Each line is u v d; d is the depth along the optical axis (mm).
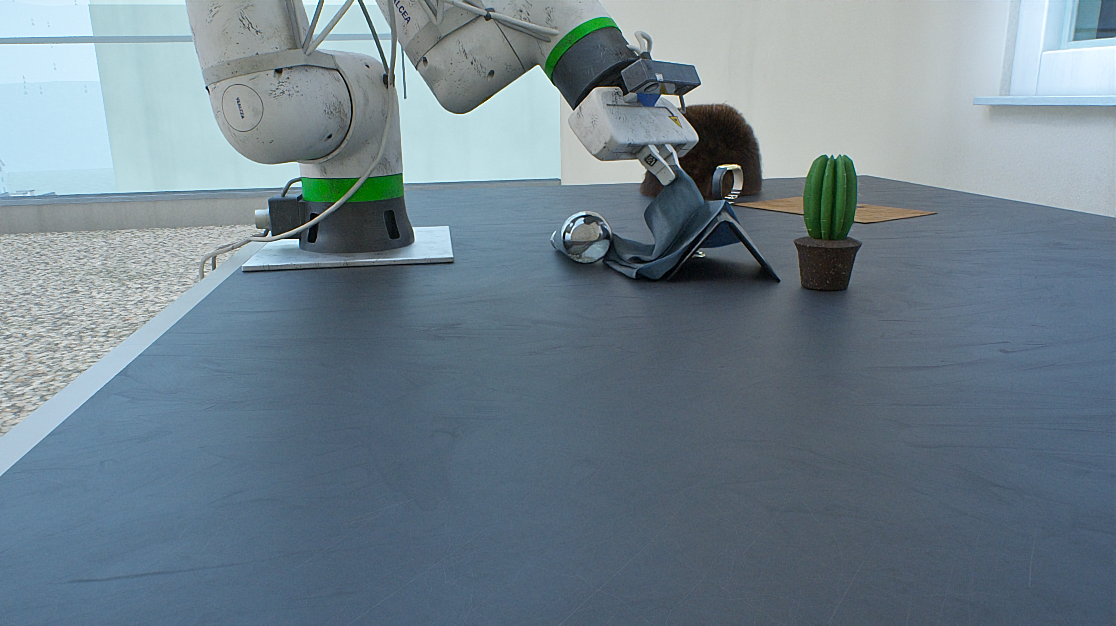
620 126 907
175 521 401
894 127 1999
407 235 1105
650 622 317
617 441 484
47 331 3674
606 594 335
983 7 1661
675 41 3682
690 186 949
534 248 1112
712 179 1601
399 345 683
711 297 823
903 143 1965
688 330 709
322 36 868
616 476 439
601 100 900
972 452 460
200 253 5531
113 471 458
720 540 374
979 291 825
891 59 1996
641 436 490
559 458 463
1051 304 770
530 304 810
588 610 325
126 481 445
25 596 342
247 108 852
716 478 435
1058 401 532
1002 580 339
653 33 4022
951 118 1781
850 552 362
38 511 414
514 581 346
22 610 333
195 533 390
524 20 977
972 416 510
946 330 694
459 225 1329
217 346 691
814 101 2402
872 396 547
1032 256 992
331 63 936
